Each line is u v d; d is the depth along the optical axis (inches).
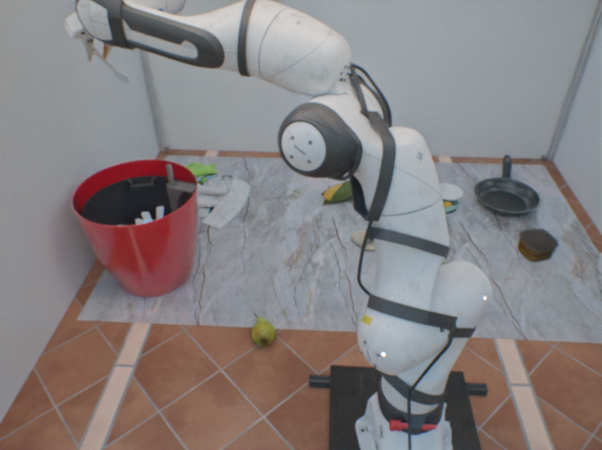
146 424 41.31
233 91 71.79
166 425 41.23
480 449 38.46
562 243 59.47
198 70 70.25
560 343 47.79
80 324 49.87
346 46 27.88
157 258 48.18
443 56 67.10
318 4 64.10
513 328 49.18
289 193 68.11
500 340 48.08
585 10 62.75
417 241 27.82
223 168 73.37
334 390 42.57
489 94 69.85
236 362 46.14
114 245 46.26
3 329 41.40
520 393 43.50
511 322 49.79
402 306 28.52
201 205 64.09
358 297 52.56
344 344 47.74
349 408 41.22
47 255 47.47
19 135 42.64
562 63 66.76
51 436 40.56
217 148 77.52
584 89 66.11
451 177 71.17
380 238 28.34
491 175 71.54
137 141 68.62
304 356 46.65
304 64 27.23
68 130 50.52
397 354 28.27
